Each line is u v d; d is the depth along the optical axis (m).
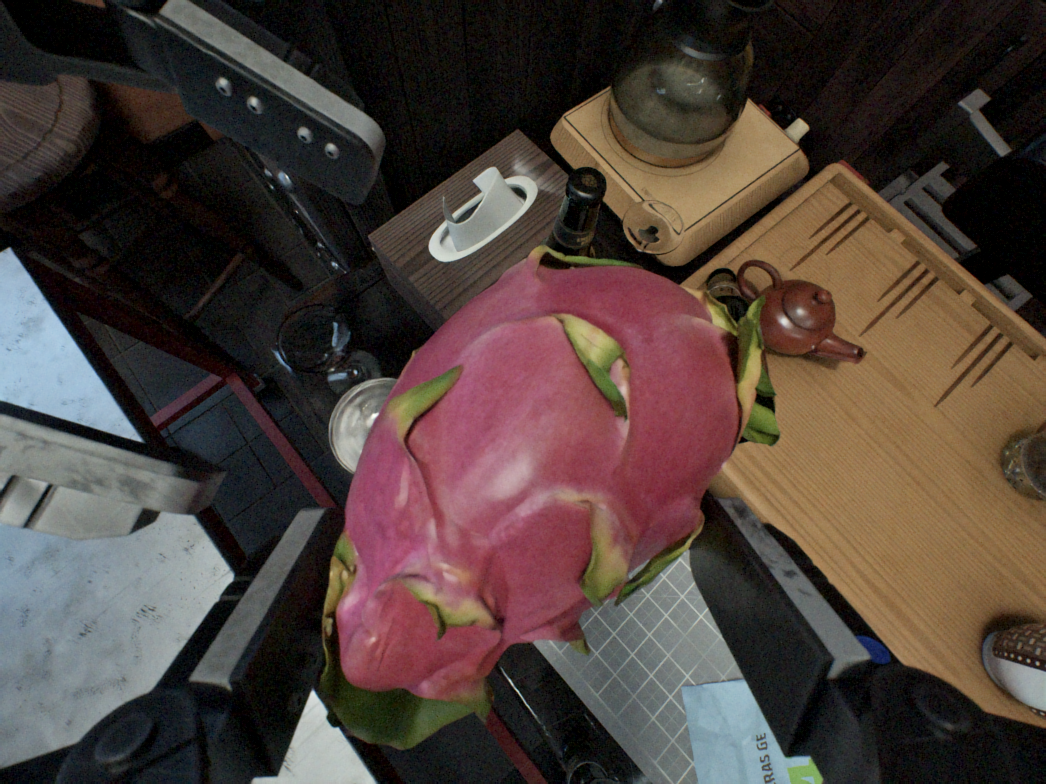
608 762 0.407
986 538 0.413
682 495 0.080
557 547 0.068
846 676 0.059
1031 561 0.409
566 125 0.529
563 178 0.459
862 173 1.304
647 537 0.078
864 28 1.103
